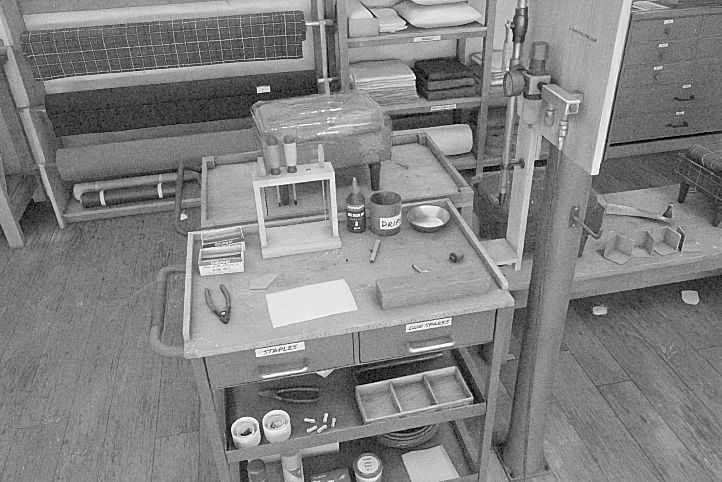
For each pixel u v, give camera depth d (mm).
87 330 2719
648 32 3594
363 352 1446
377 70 3577
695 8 3582
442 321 1447
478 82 3711
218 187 2126
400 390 1724
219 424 1615
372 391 1718
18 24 3197
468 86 3596
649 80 3763
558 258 1571
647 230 2348
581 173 1442
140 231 3429
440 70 3581
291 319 1406
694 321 2644
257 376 1416
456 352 1835
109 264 3158
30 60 3062
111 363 2535
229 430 1630
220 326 1394
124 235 3398
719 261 2425
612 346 2529
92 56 3113
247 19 3205
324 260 1607
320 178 1571
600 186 3712
